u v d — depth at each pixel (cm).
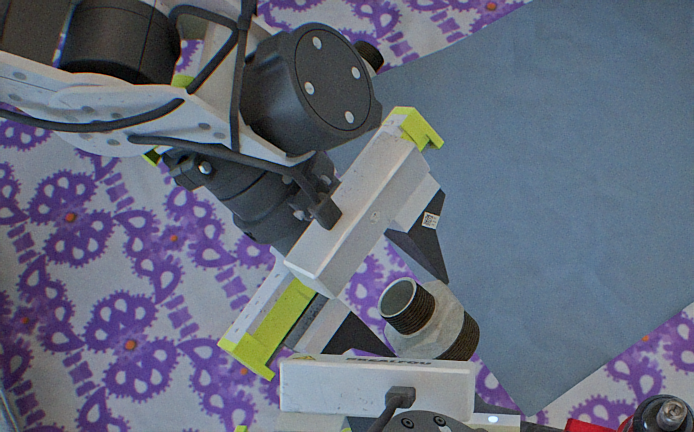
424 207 58.4
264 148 45.7
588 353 75.2
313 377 43.6
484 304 76.6
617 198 80.0
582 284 77.2
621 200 79.9
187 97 41.8
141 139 44.1
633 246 78.5
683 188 80.4
